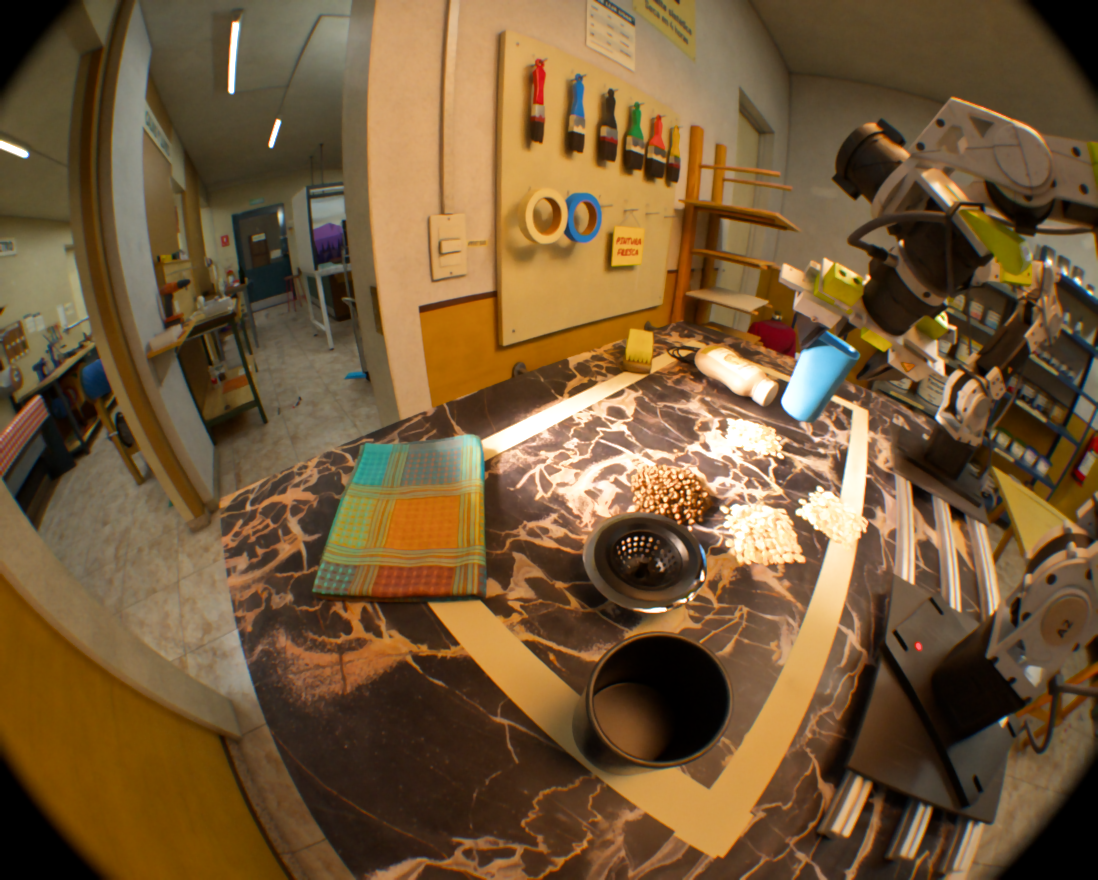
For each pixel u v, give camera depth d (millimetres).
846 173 169
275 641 218
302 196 2487
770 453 479
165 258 1289
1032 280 162
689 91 830
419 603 278
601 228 824
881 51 635
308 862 288
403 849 101
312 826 399
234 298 2166
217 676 702
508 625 267
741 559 319
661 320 1288
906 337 203
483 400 589
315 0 678
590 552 300
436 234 558
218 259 4399
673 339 904
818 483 418
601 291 931
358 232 526
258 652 204
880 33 500
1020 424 1066
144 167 829
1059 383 706
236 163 3020
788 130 1683
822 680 196
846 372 289
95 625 261
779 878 63
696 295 1191
